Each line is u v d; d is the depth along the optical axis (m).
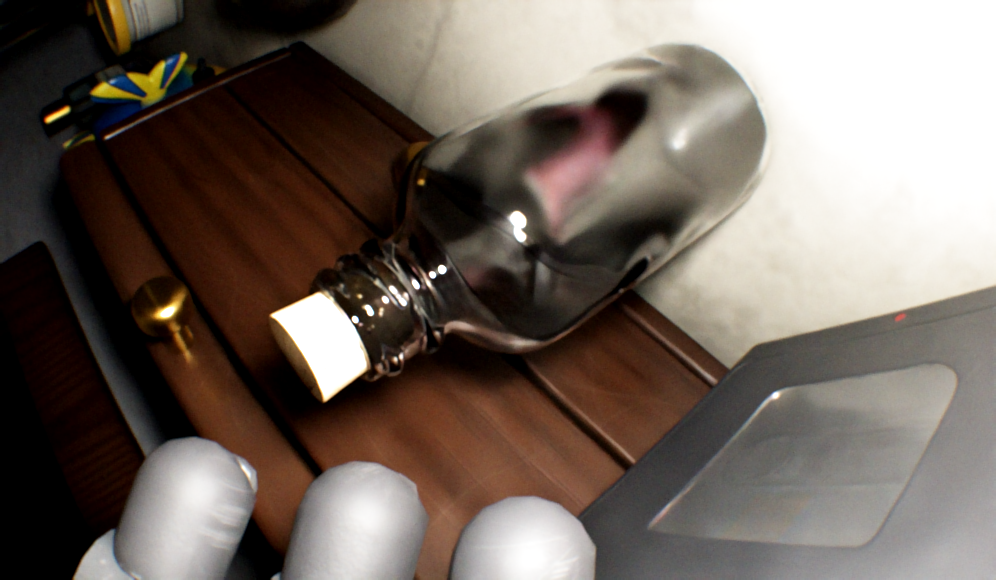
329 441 0.154
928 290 0.115
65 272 0.526
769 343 0.143
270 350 0.170
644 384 0.166
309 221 0.200
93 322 0.496
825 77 0.113
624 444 0.155
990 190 0.094
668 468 0.118
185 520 0.068
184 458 0.071
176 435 0.442
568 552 0.062
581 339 0.175
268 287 0.183
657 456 0.126
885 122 0.107
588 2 0.151
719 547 0.084
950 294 0.111
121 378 0.466
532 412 0.161
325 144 0.224
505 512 0.065
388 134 0.228
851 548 0.065
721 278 0.164
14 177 0.602
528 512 0.064
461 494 0.146
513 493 0.147
